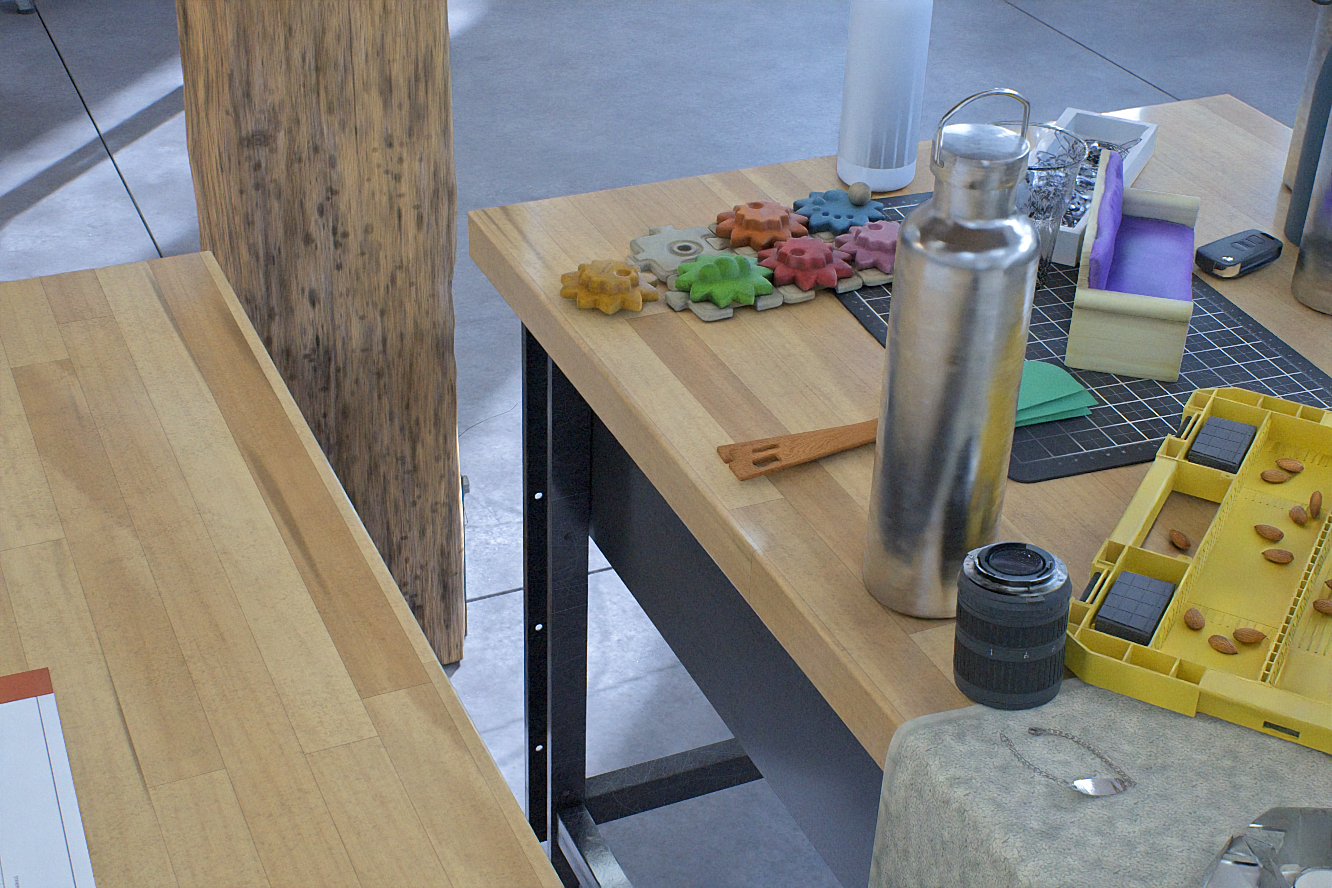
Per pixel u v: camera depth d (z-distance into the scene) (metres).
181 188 3.490
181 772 1.042
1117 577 1.198
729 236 1.599
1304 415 1.364
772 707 1.444
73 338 1.448
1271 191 1.748
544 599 1.861
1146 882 0.987
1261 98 4.036
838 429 1.348
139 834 1.000
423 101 1.962
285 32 1.865
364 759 1.055
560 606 1.779
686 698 2.298
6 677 1.100
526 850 0.999
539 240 1.616
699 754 1.982
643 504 1.614
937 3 4.494
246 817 1.013
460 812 1.022
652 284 1.526
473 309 3.126
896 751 1.087
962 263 1.053
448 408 2.159
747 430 1.364
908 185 1.736
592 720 2.258
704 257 1.548
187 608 1.167
